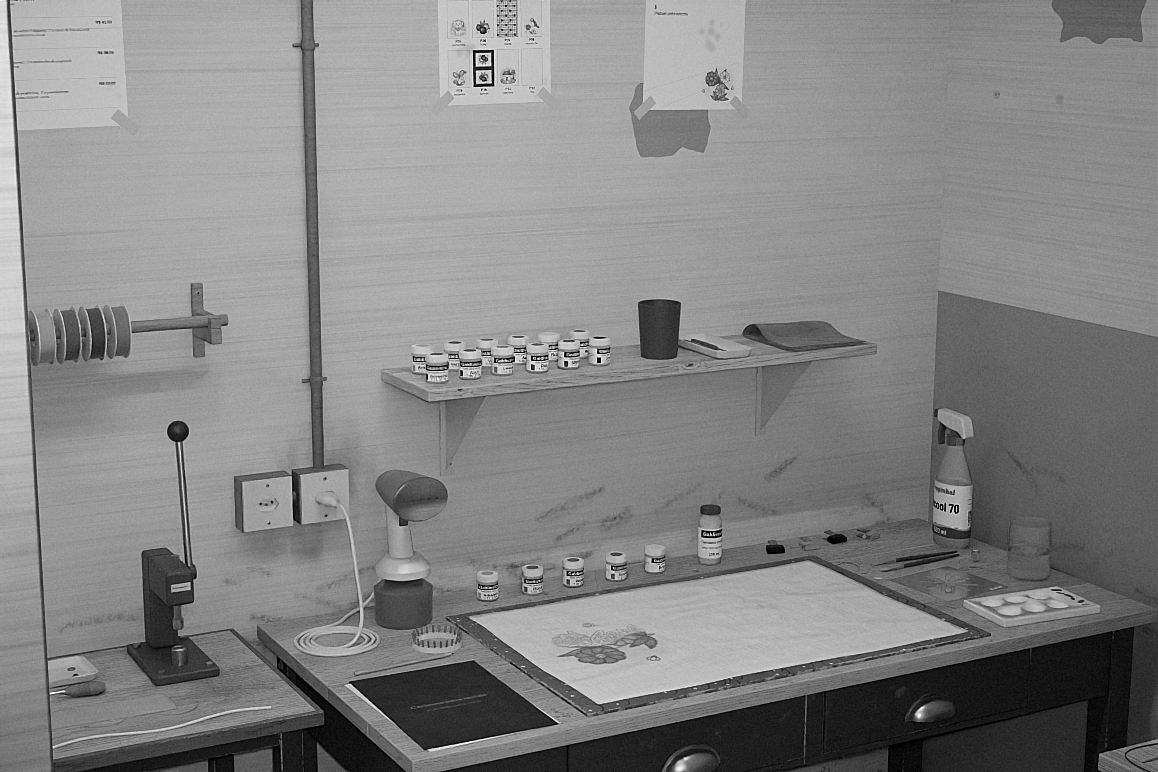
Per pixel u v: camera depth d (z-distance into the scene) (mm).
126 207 2924
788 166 3508
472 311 3246
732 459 3569
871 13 3535
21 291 1020
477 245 3228
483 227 3227
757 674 2898
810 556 3510
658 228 3396
